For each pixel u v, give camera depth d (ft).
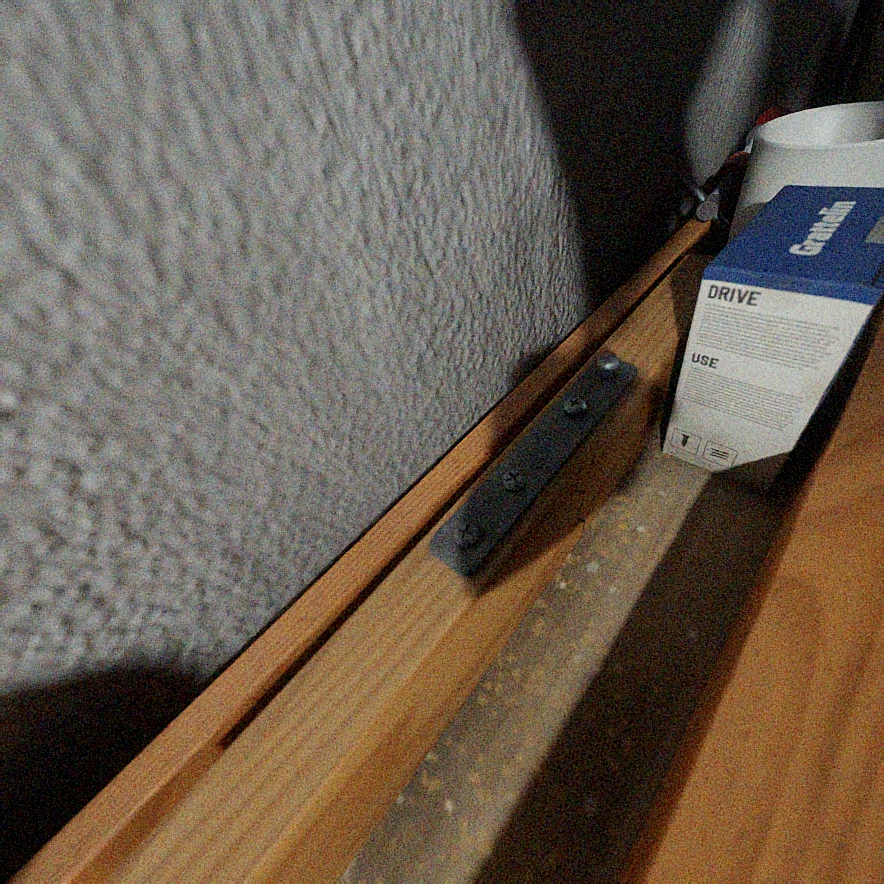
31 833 0.492
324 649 0.418
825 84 1.957
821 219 0.515
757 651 0.379
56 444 0.373
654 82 0.857
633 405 0.592
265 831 0.327
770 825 0.304
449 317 0.672
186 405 0.441
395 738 0.407
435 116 0.520
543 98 0.644
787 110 1.195
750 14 1.071
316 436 0.582
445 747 0.502
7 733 0.433
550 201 0.759
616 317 0.810
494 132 0.597
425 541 0.482
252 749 0.369
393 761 0.425
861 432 0.513
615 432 0.575
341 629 0.429
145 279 0.371
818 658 0.366
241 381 0.474
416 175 0.531
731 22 1.015
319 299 0.498
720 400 0.591
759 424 0.573
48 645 0.431
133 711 0.532
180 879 0.318
